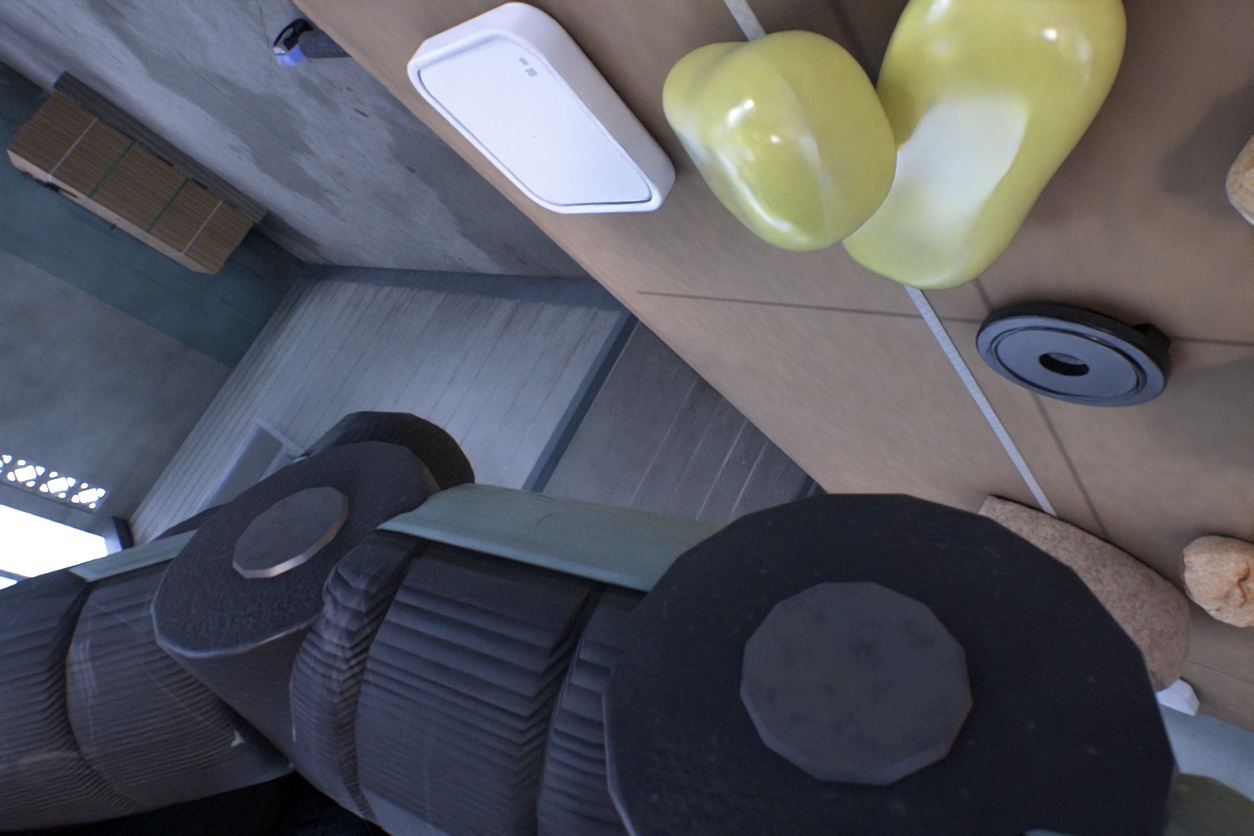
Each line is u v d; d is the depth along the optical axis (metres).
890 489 0.531
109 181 4.202
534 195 0.327
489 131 0.291
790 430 0.520
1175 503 0.323
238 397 5.222
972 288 0.250
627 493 2.724
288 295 5.794
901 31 0.146
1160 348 0.221
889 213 0.180
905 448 0.434
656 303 0.418
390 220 3.526
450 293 3.719
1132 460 0.307
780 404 0.476
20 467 4.986
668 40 0.212
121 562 0.058
